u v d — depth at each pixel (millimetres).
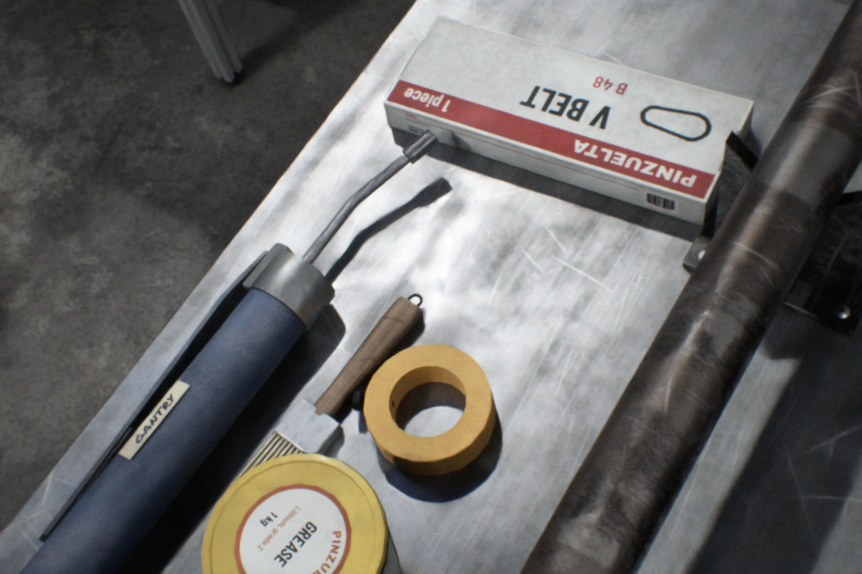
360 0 2273
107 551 840
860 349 877
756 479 839
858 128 790
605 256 951
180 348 970
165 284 2007
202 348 957
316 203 1024
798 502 826
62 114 2241
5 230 2119
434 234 988
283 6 2297
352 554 754
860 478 828
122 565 858
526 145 976
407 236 991
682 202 934
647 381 716
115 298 2008
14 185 2170
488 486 867
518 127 986
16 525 912
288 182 1040
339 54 2212
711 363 715
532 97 1000
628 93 986
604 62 1007
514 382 907
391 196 1015
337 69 2194
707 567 813
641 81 990
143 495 853
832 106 792
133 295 2005
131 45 2305
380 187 1022
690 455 702
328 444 898
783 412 861
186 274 2011
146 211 2093
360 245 994
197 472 910
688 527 829
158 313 1979
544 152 970
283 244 970
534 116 990
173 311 1976
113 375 1931
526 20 1092
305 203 1025
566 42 1071
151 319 1975
